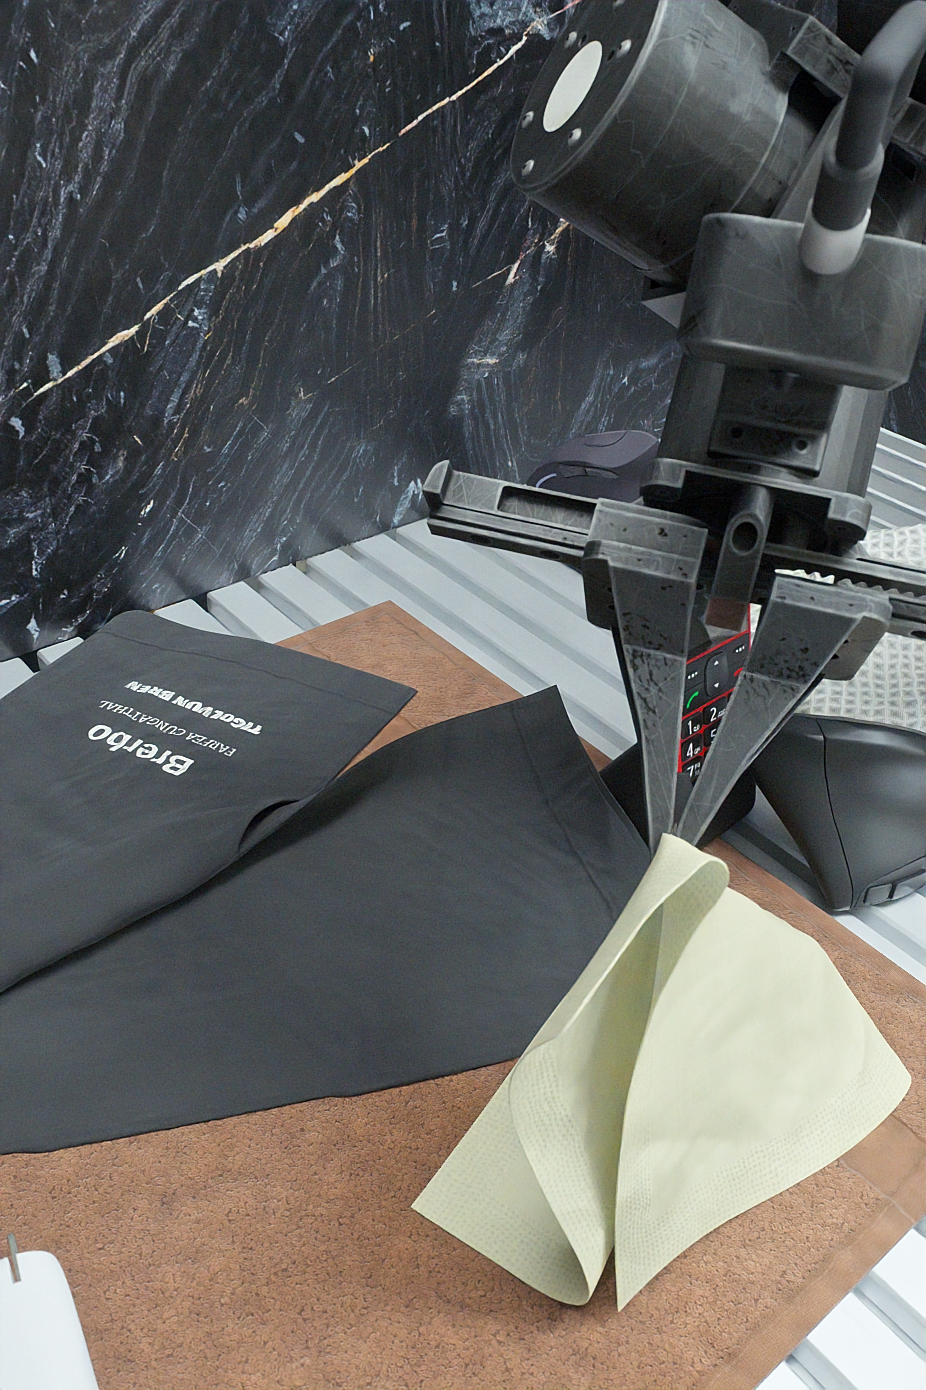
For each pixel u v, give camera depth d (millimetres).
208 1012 419
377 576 691
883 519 753
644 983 330
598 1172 324
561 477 690
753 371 291
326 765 529
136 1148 378
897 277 232
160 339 563
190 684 572
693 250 313
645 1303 345
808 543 330
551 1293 344
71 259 519
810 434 302
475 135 620
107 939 443
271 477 642
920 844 486
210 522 631
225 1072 399
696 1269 354
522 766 525
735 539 305
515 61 613
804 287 236
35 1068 398
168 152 523
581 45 311
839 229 221
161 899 445
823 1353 340
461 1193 369
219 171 542
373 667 594
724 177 296
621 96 281
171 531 619
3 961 413
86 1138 378
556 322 720
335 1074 401
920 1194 377
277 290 590
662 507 329
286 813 478
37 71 475
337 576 671
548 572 684
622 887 472
